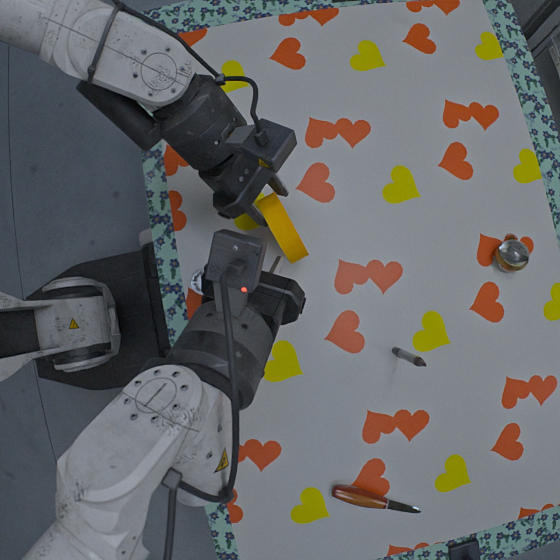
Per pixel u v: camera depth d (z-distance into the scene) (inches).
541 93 25.35
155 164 24.99
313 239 24.64
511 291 24.44
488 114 25.16
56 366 27.31
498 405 24.01
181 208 24.75
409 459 23.82
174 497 8.15
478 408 24.00
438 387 24.09
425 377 24.13
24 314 24.52
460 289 24.45
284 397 24.07
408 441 23.89
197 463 9.71
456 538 23.52
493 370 24.15
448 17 25.62
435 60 25.39
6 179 54.27
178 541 51.16
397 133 25.05
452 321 24.34
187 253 24.59
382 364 24.18
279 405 24.04
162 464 8.19
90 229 53.78
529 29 36.07
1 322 22.47
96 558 7.13
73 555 6.98
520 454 23.80
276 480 23.75
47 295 26.97
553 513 23.58
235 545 23.53
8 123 54.88
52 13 9.49
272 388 24.10
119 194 54.06
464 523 23.53
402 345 24.25
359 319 24.35
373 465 23.81
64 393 52.41
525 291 24.44
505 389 24.07
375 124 25.09
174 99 12.52
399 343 24.26
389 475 23.76
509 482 23.69
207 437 9.75
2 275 53.40
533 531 23.51
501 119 25.14
